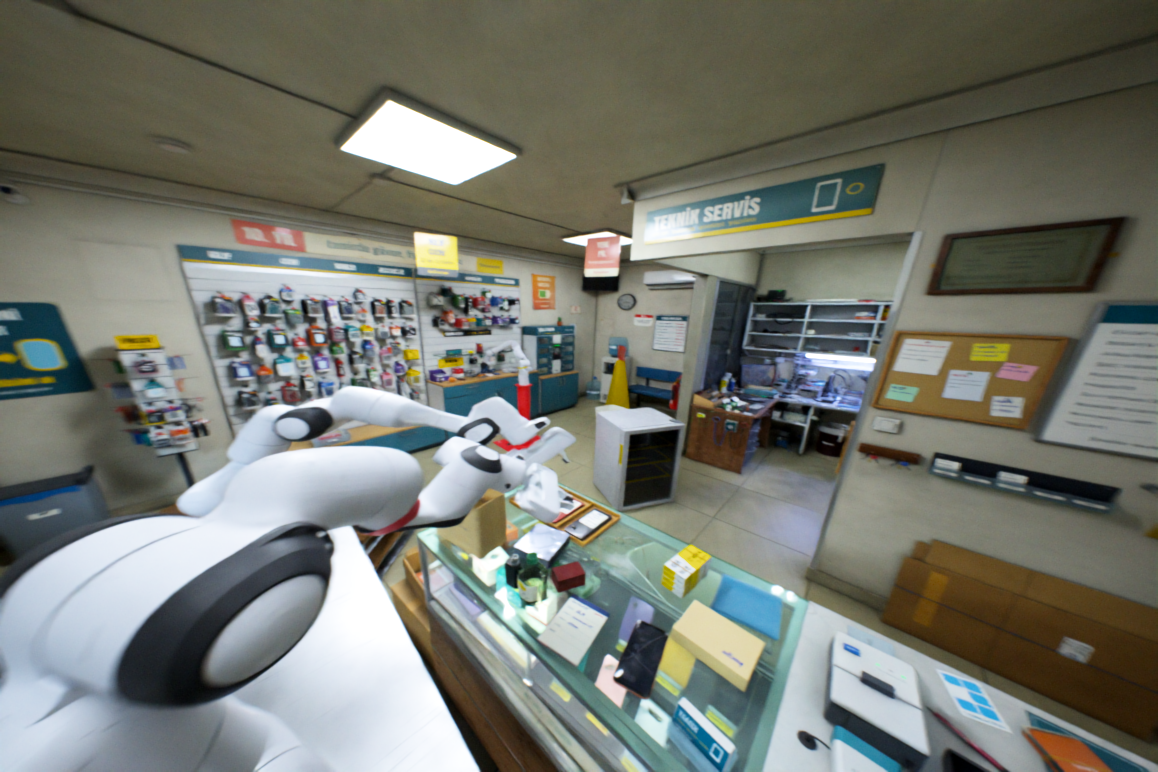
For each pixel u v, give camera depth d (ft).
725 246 5.854
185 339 7.591
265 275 8.263
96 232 6.453
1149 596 3.752
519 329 14.431
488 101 4.037
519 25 2.953
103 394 6.942
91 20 2.946
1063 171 3.556
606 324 17.768
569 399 16.132
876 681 1.938
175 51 3.293
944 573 4.755
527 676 2.949
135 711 0.677
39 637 0.636
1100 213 3.466
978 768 1.681
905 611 5.054
